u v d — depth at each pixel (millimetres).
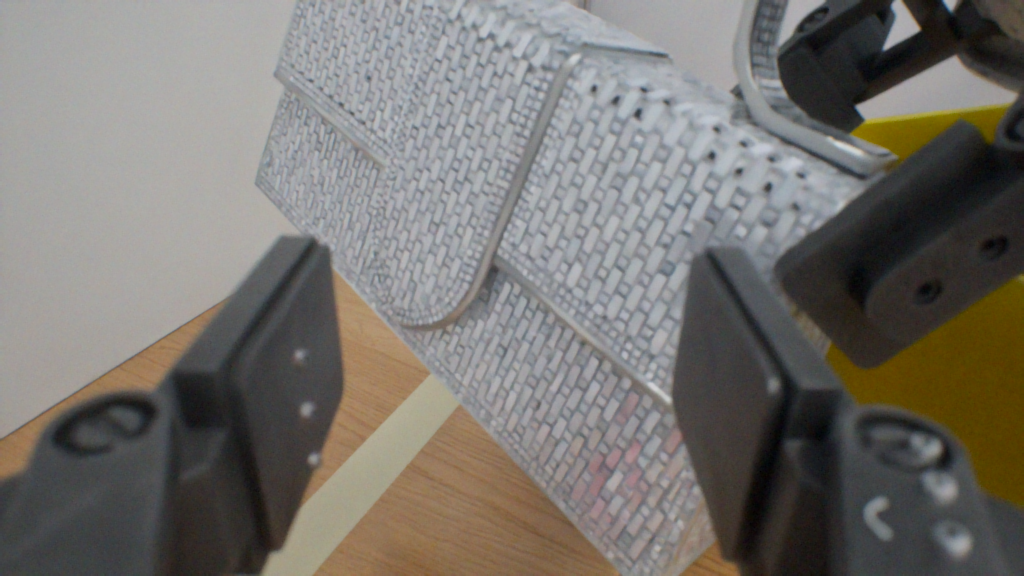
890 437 67
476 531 298
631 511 158
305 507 305
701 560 288
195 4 364
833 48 170
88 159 334
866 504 58
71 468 59
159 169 373
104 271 359
